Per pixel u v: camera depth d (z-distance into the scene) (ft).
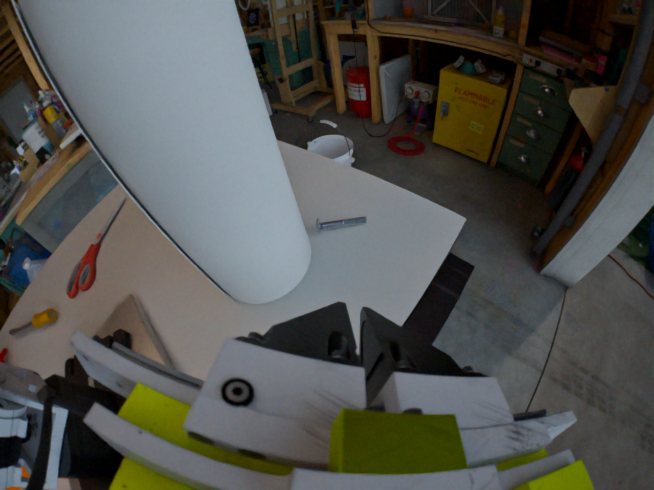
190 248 0.509
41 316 0.737
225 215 0.449
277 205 0.545
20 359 0.663
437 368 0.256
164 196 0.372
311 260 0.828
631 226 1.691
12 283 1.631
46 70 0.166
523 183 4.480
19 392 0.204
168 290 0.833
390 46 6.984
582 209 2.430
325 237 0.876
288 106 6.951
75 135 1.368
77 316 0.808
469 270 0.732
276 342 0.249
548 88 2.806
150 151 0.302
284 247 0.628
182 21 0.209
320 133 6.412
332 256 0.826
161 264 0.913
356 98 6.237
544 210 3.992
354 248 0.833
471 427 0.174
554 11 2.904
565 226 2.804
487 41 3.048
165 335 0.725
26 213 1.139
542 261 3.404
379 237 0.844
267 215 0.526
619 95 1.186
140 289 0.852
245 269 0.587
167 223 0.439
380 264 0.784
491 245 3.764
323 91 7.669
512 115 3.721
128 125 0.260
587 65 1.976
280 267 0.655
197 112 0.303
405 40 6.482
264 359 0.212
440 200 4.485
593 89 1.460
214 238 0.479
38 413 0.262
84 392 0.411
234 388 0.173
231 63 0.309
